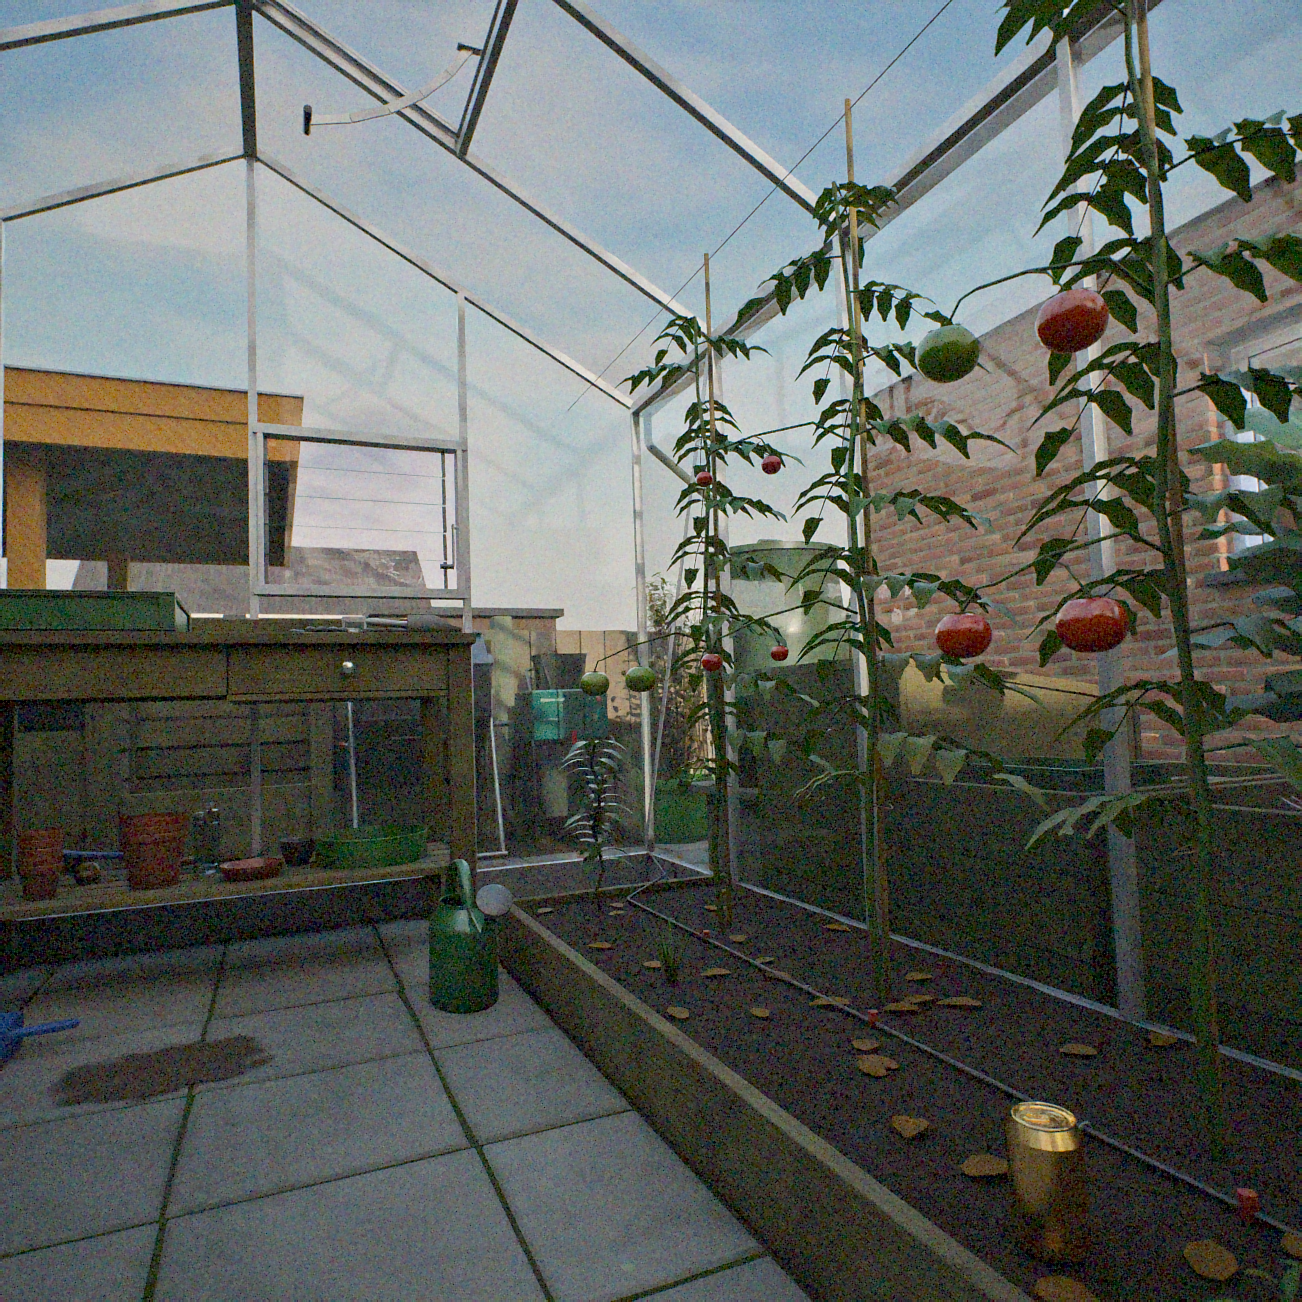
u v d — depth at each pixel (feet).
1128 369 3.473
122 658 6.542
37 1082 5.088
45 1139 4.368
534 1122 4.362
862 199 4.838
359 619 8.621
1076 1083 3.651
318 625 8.677
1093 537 4.553
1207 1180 2.897
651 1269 3.182
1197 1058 3.846
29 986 7.011
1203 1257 2.467
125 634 6.478
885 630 5.053
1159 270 3.191
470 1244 3.372
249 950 7.891
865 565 4.958
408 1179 3.868
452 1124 4.370
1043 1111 2.628
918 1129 3.253
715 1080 3.682
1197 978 3.032
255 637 6.830
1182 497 3.268
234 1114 4.571
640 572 10.288
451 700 7.468
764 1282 3.095
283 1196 3.767
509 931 6.935
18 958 7.627
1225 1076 3.663
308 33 7.150
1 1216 3.686
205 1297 3.117
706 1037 4.303
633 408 10.330
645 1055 4.383
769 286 7.483
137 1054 5.434
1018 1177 2.538
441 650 7.496
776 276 5.113
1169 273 3.454
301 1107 4.624
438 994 6.091
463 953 6.013
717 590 6.624
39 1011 6.361
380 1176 3.903
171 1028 5.916
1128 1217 2.702
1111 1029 4.229
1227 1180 2.896
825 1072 3.846
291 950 7.839
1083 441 4.604
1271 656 3.192
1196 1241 2.540
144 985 6.907
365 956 7.552
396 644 7.390
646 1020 4.372
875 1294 2.703
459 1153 4.083
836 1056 4.018
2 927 7.358
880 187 4.511
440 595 9.270
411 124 7.508
